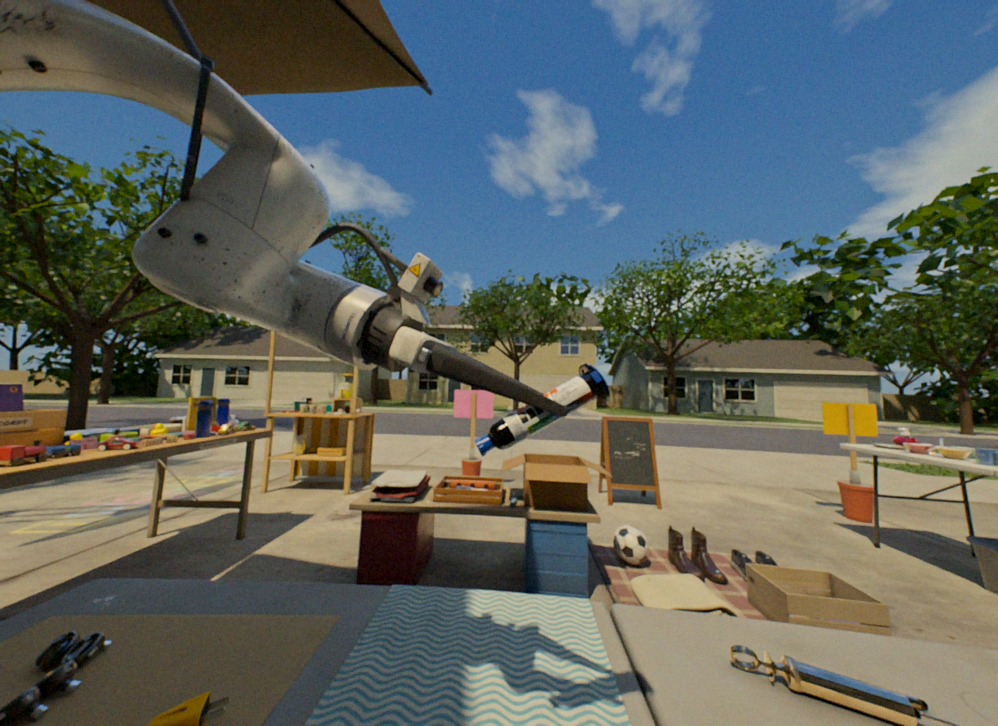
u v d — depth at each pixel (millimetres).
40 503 3313
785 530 3029
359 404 3937
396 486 2083
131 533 2658
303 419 4074
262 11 1103
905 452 2645
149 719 384
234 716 384
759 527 3058
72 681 420
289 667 444
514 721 378
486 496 2047
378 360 308
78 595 600
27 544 2502
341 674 432
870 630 1645
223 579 2024
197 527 2737
